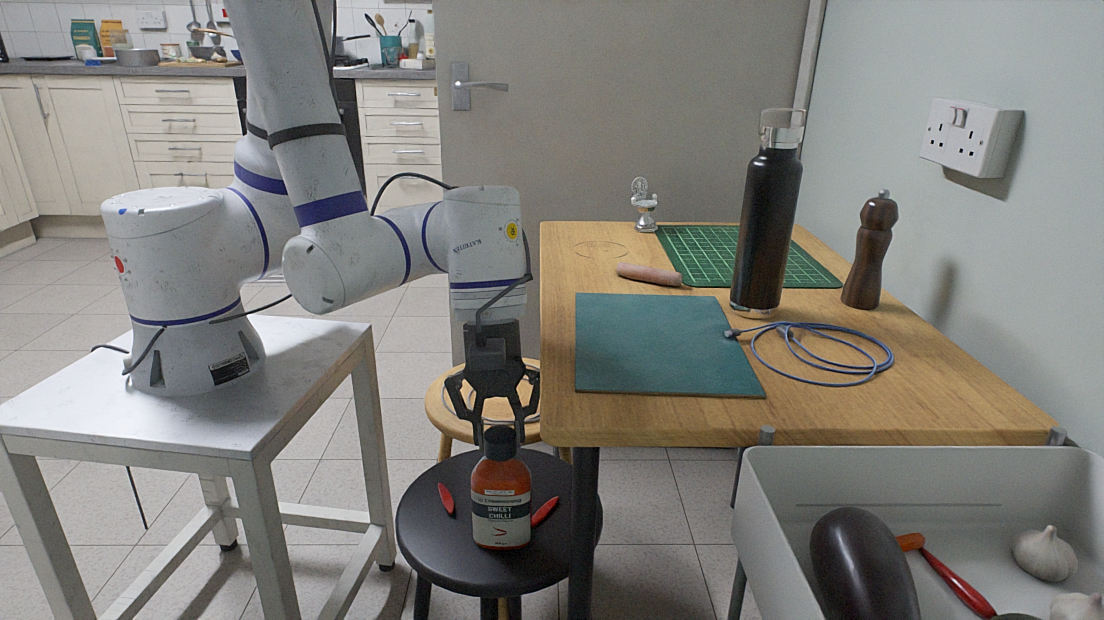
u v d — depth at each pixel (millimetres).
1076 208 720
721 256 1200
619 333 887
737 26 1440
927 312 995
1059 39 745
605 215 1631
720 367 803
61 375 1044
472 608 1372
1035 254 779
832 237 1318
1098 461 645
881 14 1134
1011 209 819
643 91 1506
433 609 1368
